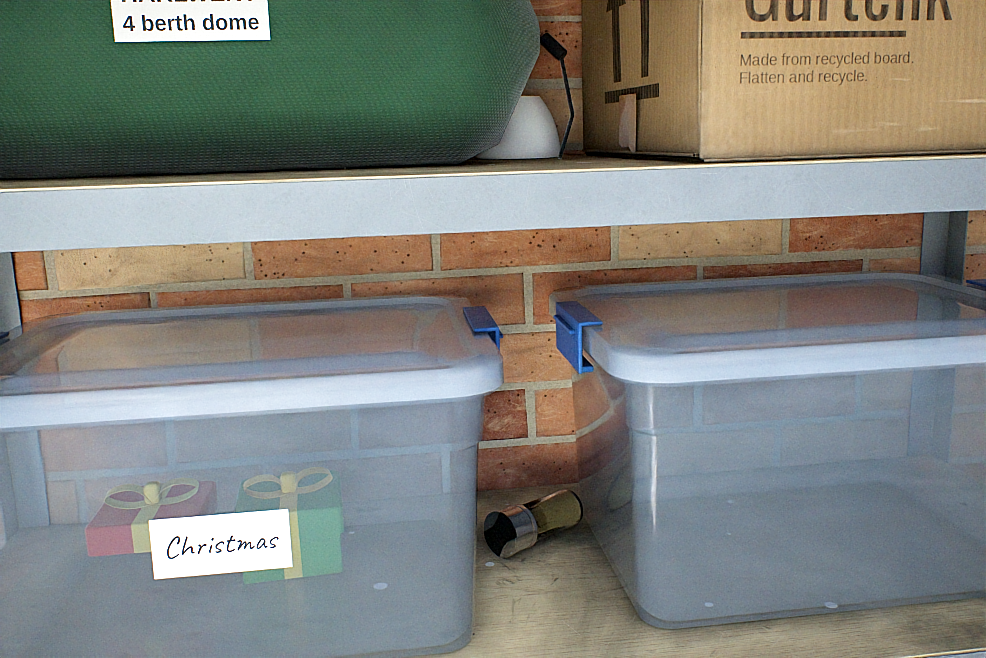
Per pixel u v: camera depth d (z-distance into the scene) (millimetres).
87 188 601
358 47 681
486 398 1138
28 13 640
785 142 685
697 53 663
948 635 798
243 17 656
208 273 1059
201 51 663
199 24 653
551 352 1137
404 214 631
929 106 702
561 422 1160
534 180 639
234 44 664
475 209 637
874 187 675
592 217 650
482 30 705
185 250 1051
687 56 680
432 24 685
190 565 728
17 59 648
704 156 676
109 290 1051
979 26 698
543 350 1135
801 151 689
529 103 941
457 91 710
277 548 736
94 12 646
